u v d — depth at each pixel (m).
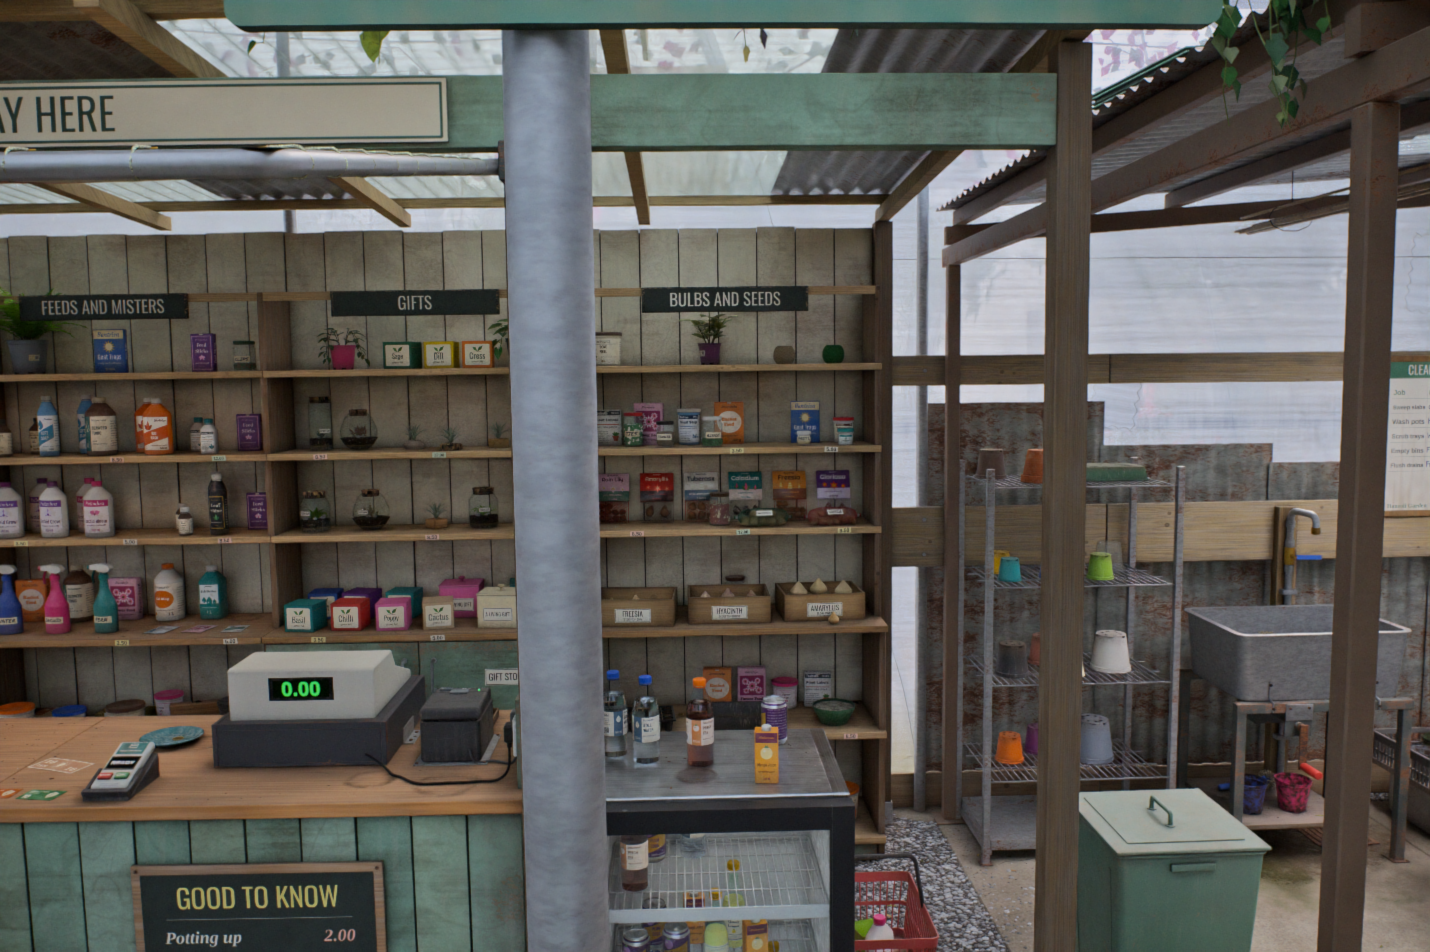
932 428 4.452
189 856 2.358
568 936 0.627
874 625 3.974
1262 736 4.619
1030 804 4.463
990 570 3.942
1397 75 1.582
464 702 2.589
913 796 4.577
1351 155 1.689
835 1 0.571
